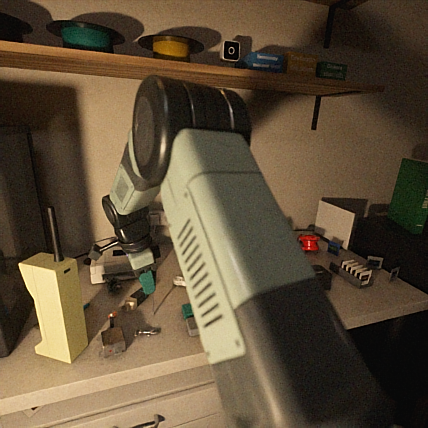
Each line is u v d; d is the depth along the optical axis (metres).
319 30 1.042
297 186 1.244
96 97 0.881
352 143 1.264
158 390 0.684
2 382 0.501
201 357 0.587
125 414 0.641
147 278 0.618
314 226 1.355
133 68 0.717
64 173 0.923
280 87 0.939
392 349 0.894
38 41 0.790
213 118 0.228
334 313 0.169
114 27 0.836
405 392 0.956
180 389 0.695
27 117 0.840
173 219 0.220
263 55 0.812
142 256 0.563
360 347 1.130
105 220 1.018
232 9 0.924
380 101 1.238
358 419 0.126
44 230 0.841
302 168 1.221
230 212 0.181
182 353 0.581
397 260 0.948
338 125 1.208
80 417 0.623
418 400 1.161
